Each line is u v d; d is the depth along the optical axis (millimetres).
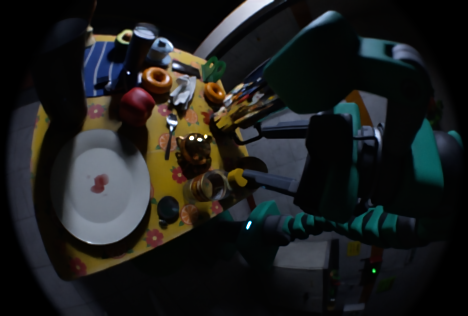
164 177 279
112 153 196
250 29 631
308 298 800
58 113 72
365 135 61
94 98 171
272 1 423
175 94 330
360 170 67
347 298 773
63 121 92
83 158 145
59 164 96
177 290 694
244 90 301
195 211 312
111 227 156
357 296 678
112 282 398
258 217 643
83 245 105
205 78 480
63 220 81
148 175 234
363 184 66
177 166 312
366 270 672
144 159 253
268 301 1168
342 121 70
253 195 1564
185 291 731
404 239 66
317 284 746
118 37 172
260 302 1206
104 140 181
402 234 73
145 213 223
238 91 315
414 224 54
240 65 1109
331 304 729
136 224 188
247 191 485
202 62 519
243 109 325
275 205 773
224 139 474
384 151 51
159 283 632
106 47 177
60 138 105
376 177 57
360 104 697
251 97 296
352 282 782
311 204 83
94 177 158
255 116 332
